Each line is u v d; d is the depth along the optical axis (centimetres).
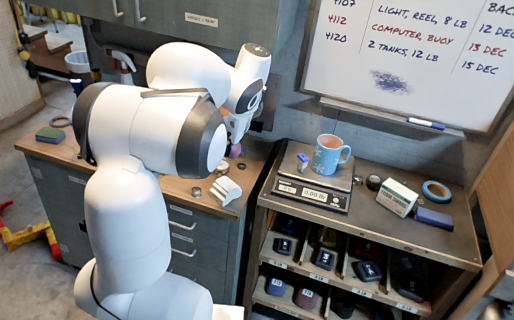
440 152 141.5
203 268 155.9
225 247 142.2
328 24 126.5
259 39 108.2
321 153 128.5
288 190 128.7
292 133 158.4
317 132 154.1
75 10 123.1
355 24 123.7
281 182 130.9
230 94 82.1
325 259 144.7
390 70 128.7
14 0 273.5
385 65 128.2
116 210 43.2
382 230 121.4
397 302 136.2
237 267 153.4
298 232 157.6
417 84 128.4
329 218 123.7
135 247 46.9
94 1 118.7
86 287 59.8
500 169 124.6
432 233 122.8
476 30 113.4
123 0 115.2
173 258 158.7
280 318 191.8
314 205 126.6
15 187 245.7
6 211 228.9
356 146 151.9
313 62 136.0
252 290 163.4
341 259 148.5
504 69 117.1
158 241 49.6
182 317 58.2
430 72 124.8
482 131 130.3
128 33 156.1
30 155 148.9
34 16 498.9
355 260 148.9
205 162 45.8
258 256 147.5
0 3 263.1
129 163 46.1
